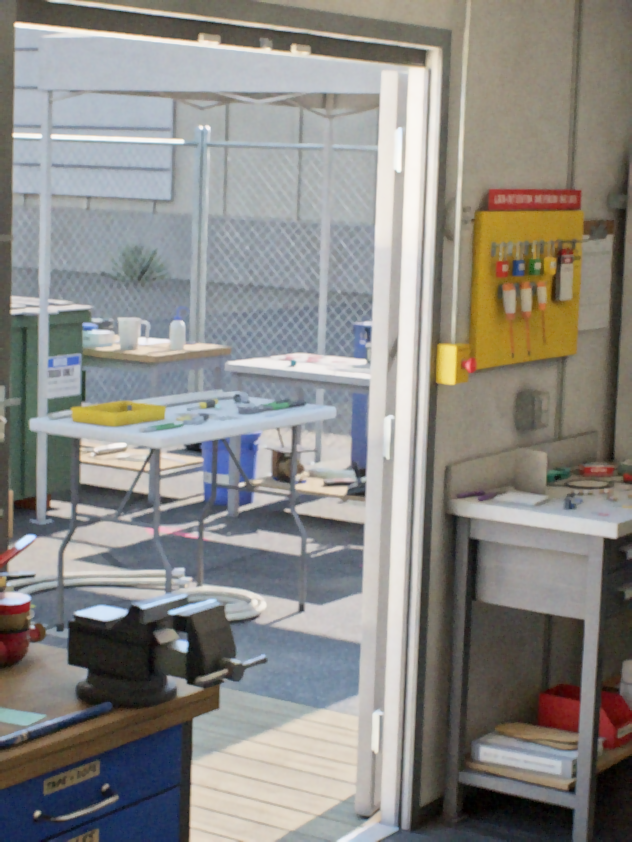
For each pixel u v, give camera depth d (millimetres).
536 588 5056
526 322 5283
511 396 5390
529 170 5344
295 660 6827
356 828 5133
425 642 5093
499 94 5154
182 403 7459
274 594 7841
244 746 5814
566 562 5000
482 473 5253
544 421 5435
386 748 5144
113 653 3067
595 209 5724
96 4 3735
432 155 4896
